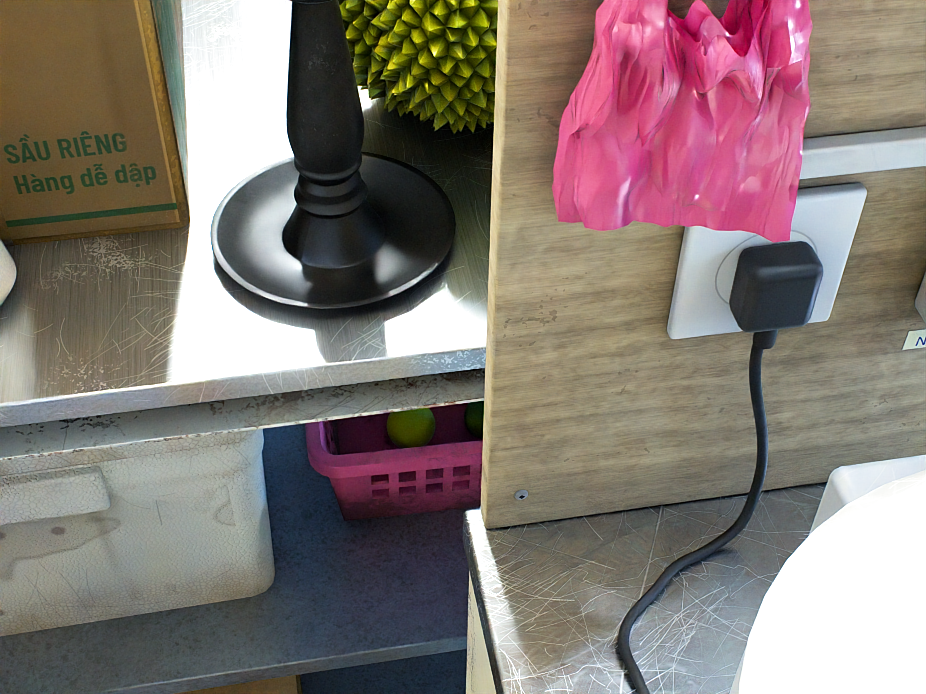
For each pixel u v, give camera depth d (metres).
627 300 0.606
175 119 0.806
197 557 1.030
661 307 0.614
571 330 0.614
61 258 0.821
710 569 0.703
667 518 0.728
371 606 1.081
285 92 0.958
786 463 0.726
